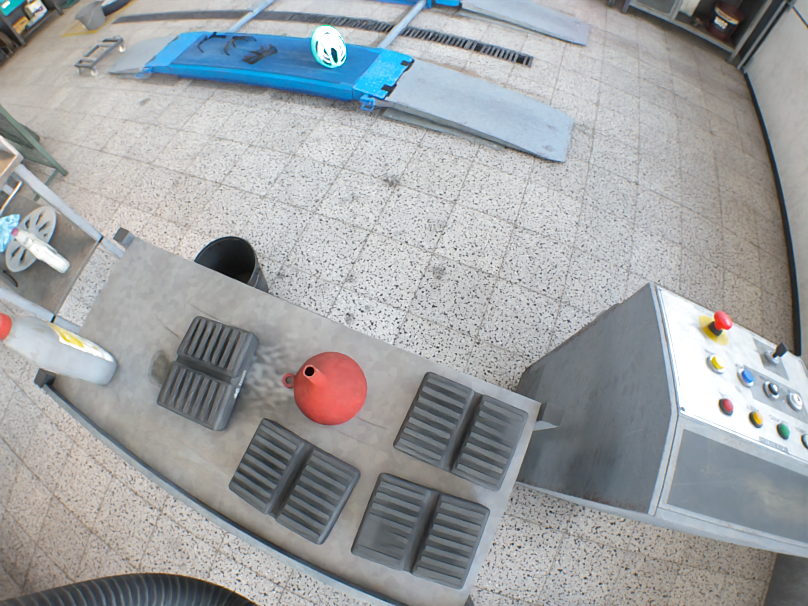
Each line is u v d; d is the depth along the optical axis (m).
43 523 1.192
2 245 1.338
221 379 0.521
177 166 1.868
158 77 2.238
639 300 0.613
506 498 0.486
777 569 1.017
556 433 0.784
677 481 0.373
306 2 2.522
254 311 0.593
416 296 1.550
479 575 1.166
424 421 0.493
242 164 1.842
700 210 1.706
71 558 1.146
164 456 0.511
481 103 1.880
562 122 1.877
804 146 1.511
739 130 1.983
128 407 0.538
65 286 1.259
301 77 1.908
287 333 0.579
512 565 1.174
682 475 0.375
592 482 0.531
